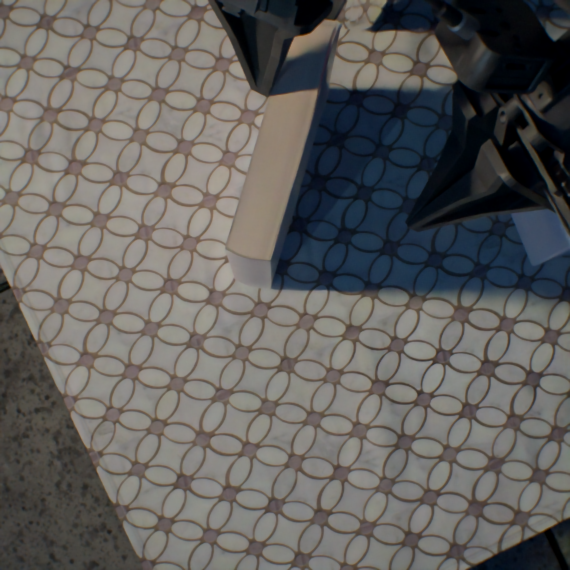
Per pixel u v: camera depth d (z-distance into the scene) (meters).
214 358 0.881
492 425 0.880
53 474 1.622
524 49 0.656
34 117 0.890
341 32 0.895
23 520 1.618
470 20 0.646
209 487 0.876
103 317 0.882
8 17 0.894
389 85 0.893
